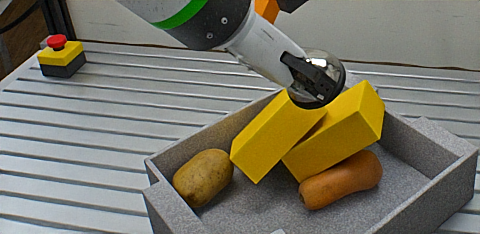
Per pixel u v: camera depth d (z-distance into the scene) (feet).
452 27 3.677
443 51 3.763
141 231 2.629
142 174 2.977
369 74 3.795
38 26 10.552
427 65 3.825
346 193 2.633
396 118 2.840
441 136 2.693
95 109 3.515
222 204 2.685
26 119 3.441
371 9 3.723
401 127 2.831
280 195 2.726
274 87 3.671
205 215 2.626
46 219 2.709
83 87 3.742
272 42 1.990
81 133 3.303
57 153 3.147
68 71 3.829
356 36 3.842
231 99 3.581
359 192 2.727
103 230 2.643
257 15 1.962
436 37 3.713
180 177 2.625
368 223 2.552
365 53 3.890
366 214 2.601
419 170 2.833
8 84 3.819
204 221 2.593
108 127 3.347
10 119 3.464
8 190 2.892
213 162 2.652
